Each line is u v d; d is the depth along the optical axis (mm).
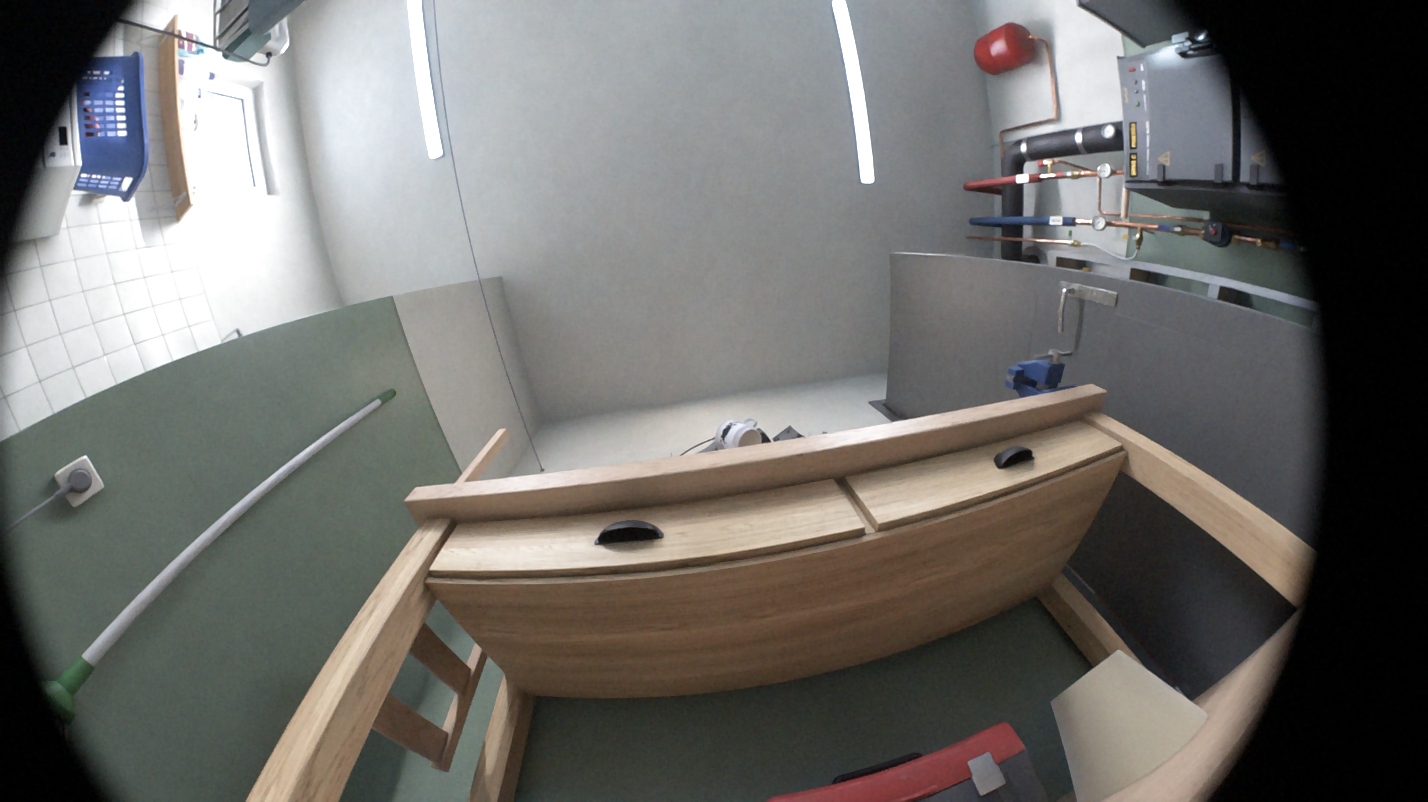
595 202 1745
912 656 632
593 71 1389
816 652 553
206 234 870
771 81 1400
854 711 566
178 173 590
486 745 525
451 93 1384
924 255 1156
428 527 553
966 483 432
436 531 540
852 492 495
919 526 407
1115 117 562
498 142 1556
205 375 396
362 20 1028
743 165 1642
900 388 1578
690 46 1320
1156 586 334
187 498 337
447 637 895
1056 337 643
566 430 2179
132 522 220
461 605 485
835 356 2144
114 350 490
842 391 2031
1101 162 750
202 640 291
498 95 1422
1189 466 238
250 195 1082
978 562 457
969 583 486
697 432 1874
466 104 1428
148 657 180
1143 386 394
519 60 1329
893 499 449
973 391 1053
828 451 507
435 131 1442
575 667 567
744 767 519
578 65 1368
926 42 1144
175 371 328
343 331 805
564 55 1334
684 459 553
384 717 379
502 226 1786
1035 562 483
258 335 527
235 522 434
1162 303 310
